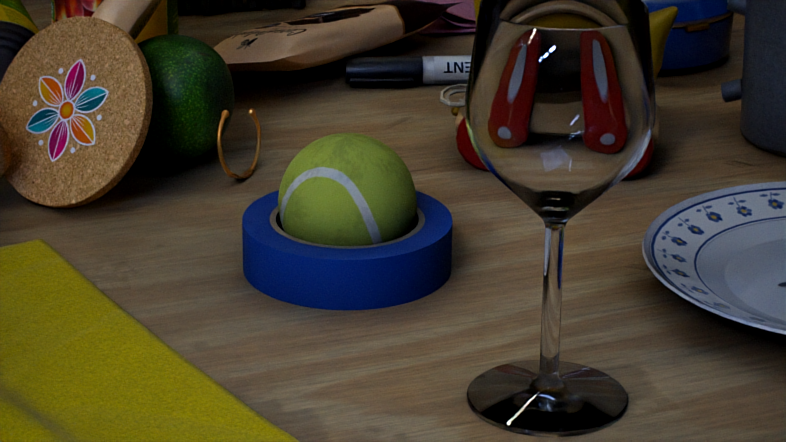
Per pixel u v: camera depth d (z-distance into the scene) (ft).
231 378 2.912
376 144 3.199
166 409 2.816
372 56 4.120
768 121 3.755
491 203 3.540
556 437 2.761
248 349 3.000
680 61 4.178
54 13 3.978
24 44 3.701
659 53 3.647
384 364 2.960
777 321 3.047
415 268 3.147
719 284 3.181
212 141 3.647
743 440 2.757
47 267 3.252
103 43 3.482
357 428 2.779
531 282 3.234
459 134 3.658
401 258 3.124
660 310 3.142
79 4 3.913
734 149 3.805
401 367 2.952
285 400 2.852
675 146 3.816
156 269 3.263
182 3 4.560
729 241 3.330
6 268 3.250
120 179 3.437
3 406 2.742
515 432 2.772
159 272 3.252
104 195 3.554
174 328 3.062
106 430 2.756
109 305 3.123
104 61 3.474
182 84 3.578
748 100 3.794
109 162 3.430
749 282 3.202
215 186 3.599
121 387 2.875
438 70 4.099
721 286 3.175
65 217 3.459
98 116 3.458
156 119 3.586
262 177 3.642
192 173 3.656
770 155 3.779
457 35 4.439
